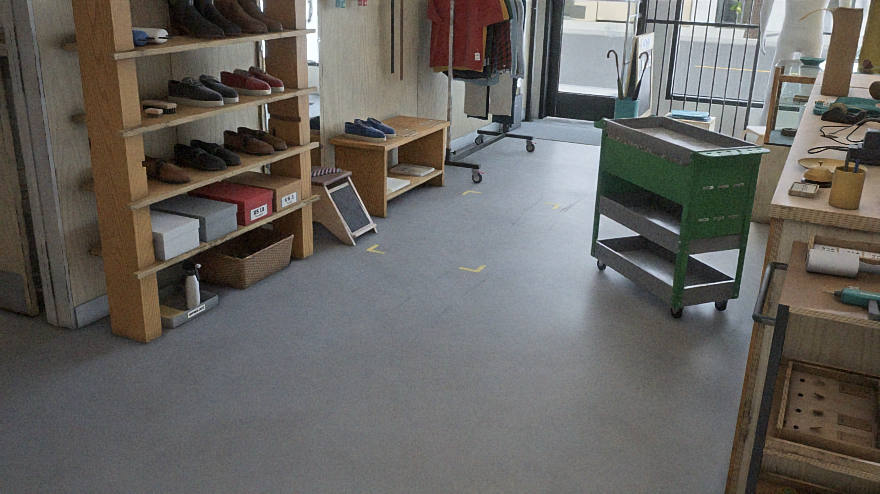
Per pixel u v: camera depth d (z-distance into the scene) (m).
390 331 3.498
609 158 3.975
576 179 5.926
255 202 3.793
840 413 1.928
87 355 3.231
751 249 4.590
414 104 5.905
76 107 3.266
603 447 2.712
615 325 3.607
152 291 3.316
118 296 3.326
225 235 3.637
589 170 6.182
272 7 3.907
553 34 7.847
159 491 2.440
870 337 2.115
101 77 3.010
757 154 3.494
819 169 2.271
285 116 4.084
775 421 1.909
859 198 2.070
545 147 6.879
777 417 1.926
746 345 3.451
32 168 3.238
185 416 2.830
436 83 6.172
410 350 3.336
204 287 3.899
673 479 2.555
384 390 3.029
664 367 3.250
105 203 3.198
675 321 3.661
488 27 5.603
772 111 4.829
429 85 6.071
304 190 4.178
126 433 2.724
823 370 2.091
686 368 3.246
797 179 2.347
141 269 3.235
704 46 7.024
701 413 2.929
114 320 3.381
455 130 6.633
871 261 1.879
